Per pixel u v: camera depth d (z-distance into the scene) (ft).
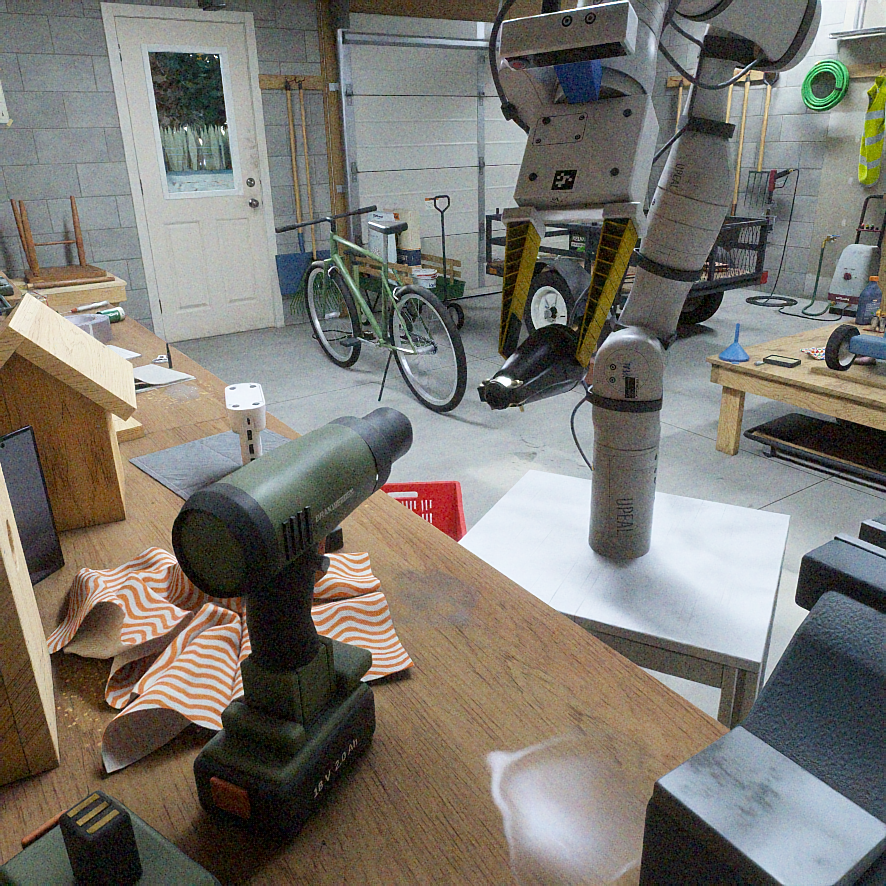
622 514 3.560
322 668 1.679
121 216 16.358
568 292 15.225
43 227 15.601
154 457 3.535
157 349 5.425
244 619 2.198
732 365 10.303
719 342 16.729
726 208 3.077
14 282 14.344
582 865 1.515
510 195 21.711
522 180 1.890
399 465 10.828
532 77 1.927
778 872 1.027
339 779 1.734
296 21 17.212
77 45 15.021
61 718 1.940
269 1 16.770
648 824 1.212
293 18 17.157
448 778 1.729
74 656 2.175
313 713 1.672
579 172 1.823
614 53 1.662
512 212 1.889
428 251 20.724
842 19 18.443
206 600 2.366
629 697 1.963
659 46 2.357
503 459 10.943
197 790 1.629
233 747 1.610
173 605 2.238
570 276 15.043
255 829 1.575
